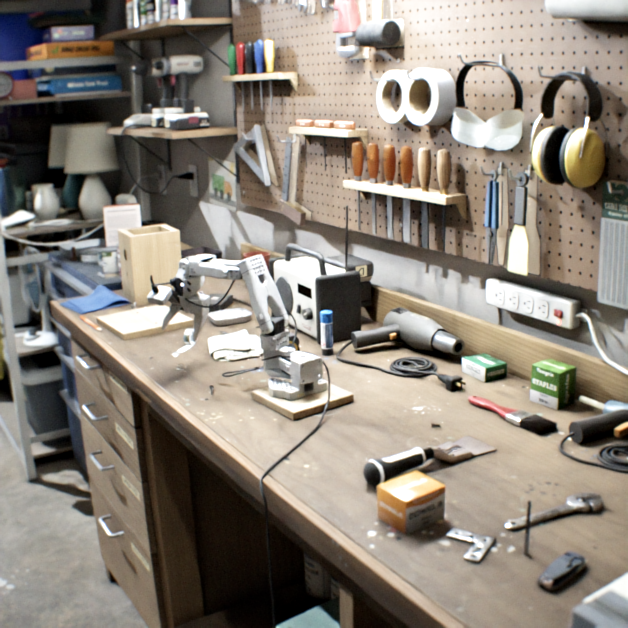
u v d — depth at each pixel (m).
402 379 1.623
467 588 0.938
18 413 3.119
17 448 3.327
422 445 1.326
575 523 1.066
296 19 2.095
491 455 1.280
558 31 1.372
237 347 1.788
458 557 1.004
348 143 1.987
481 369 1.592
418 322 1.762
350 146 1.982
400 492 1.073
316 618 1.543
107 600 2.426
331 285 1.822
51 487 3.156
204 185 2.878
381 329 1.790
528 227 1.521
